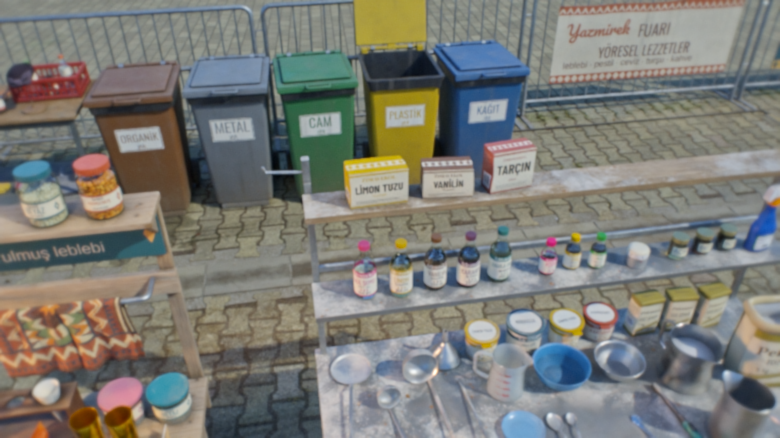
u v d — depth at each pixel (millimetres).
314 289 1716
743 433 1552
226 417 2683
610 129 5166
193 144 4984
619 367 1851
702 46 5299
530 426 1674
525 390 1784
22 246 1537
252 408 2723
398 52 4230
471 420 1696
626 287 3412
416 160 4174
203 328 3162
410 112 3943
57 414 1718
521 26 4922
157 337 3107
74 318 1556
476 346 1838
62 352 1608
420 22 4215
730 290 1927
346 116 3854
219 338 3101
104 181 1401
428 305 1663
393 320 3199
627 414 1707
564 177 1637
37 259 1565
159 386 1751
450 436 1652
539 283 1730
